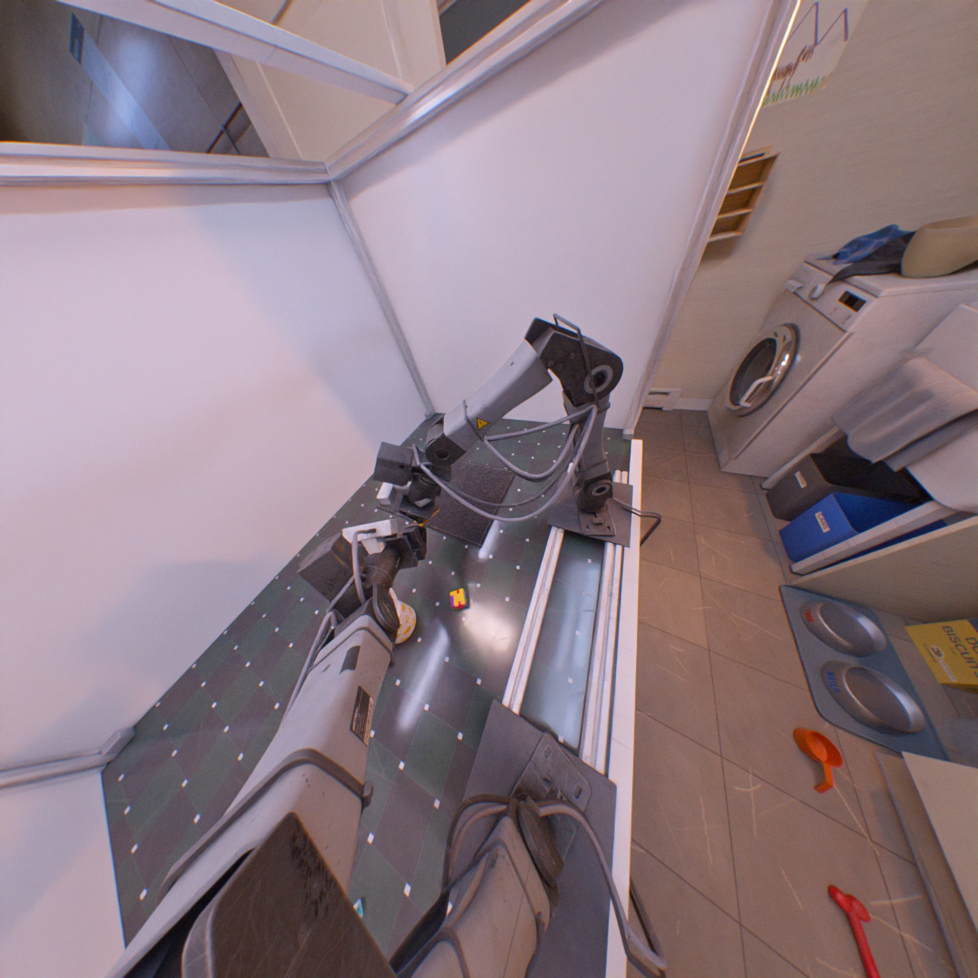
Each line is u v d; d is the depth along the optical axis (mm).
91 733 442
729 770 681
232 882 60
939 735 643
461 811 232
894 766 609
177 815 383
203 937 53
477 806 304
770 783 652
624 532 507
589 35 333
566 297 580
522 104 401
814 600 886
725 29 294
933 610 739
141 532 450
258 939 58
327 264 637
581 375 273
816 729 695
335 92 754
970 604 672
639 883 598
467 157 475
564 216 479
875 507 843
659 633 924
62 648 398
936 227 674
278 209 528
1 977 254
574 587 487
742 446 1187
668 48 317
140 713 494
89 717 437
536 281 582
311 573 268
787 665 794
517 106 404
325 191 599
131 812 398
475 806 304
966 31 663
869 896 528
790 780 649
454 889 268
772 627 865
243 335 520
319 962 64
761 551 1036
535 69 371
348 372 751
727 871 584
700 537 1131
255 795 94
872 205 909
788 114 855
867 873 545
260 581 647
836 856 566
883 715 679
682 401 1734
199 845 88
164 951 78
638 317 548
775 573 972
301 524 715
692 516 1208
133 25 1482
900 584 724
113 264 371
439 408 1120
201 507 516
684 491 1313
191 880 78
